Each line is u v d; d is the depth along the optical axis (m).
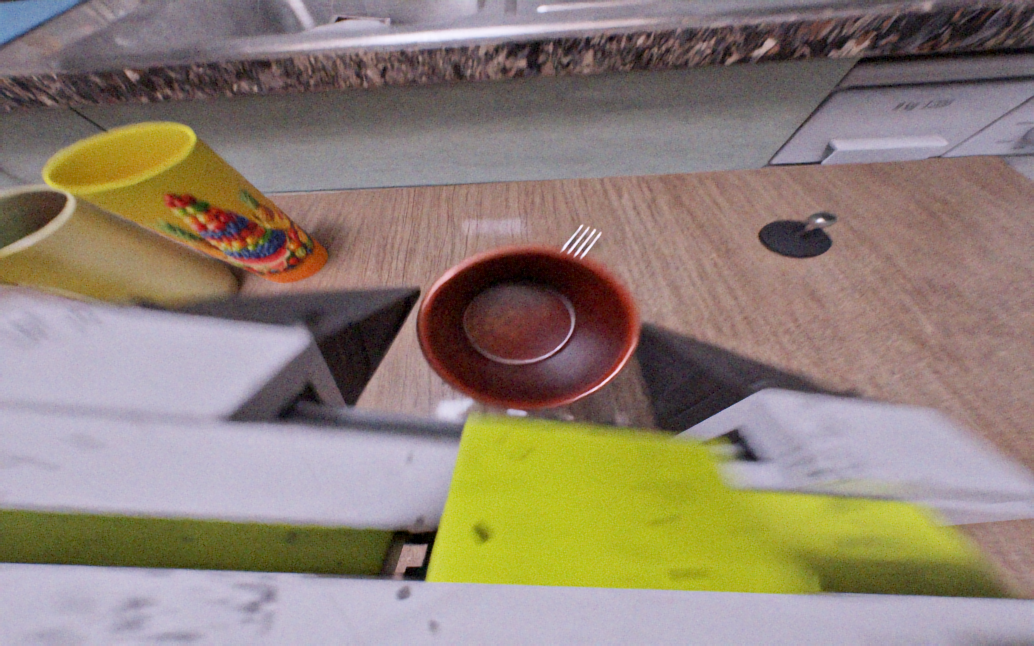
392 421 0.053
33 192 0.184
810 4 0.228
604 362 0.113
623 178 0.313
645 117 0.320
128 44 0.297
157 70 0.256
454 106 0.309
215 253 0.214
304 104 0.307
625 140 0.347
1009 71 0.283
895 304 0.222
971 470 0.050
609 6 0.271
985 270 0.232
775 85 0.289
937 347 0.204
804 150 0.366
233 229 0.198
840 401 0.060
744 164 0.381
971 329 0.209
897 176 0.290
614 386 0.203
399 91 0.294
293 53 0.248
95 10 0.353
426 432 0.052
